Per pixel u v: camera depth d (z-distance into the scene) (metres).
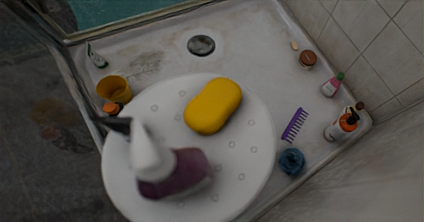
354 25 0.897
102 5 1.068
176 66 0.965
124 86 0.864
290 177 0.912
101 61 0.859
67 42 0.856
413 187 0.246
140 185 0.284
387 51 0.830
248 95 0.541
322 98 1.090
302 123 1.013
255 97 0.544
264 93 1.022
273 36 1.154
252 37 1.119
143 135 0.233
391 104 0.931
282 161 0.887
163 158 0.258
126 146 0.437
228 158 0.476
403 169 0.315
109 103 0.690
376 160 0.457
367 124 1.059
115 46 0.930
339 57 1.055
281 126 0.984
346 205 0.332
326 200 0.430
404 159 0.350
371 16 0.816
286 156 0.888
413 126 0.519
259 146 0.502
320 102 1.079
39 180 0.780
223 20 1.113
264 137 0.512
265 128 0.521
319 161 0.950
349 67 1.033
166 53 0.975
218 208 0.437
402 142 0.452
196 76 0.526
